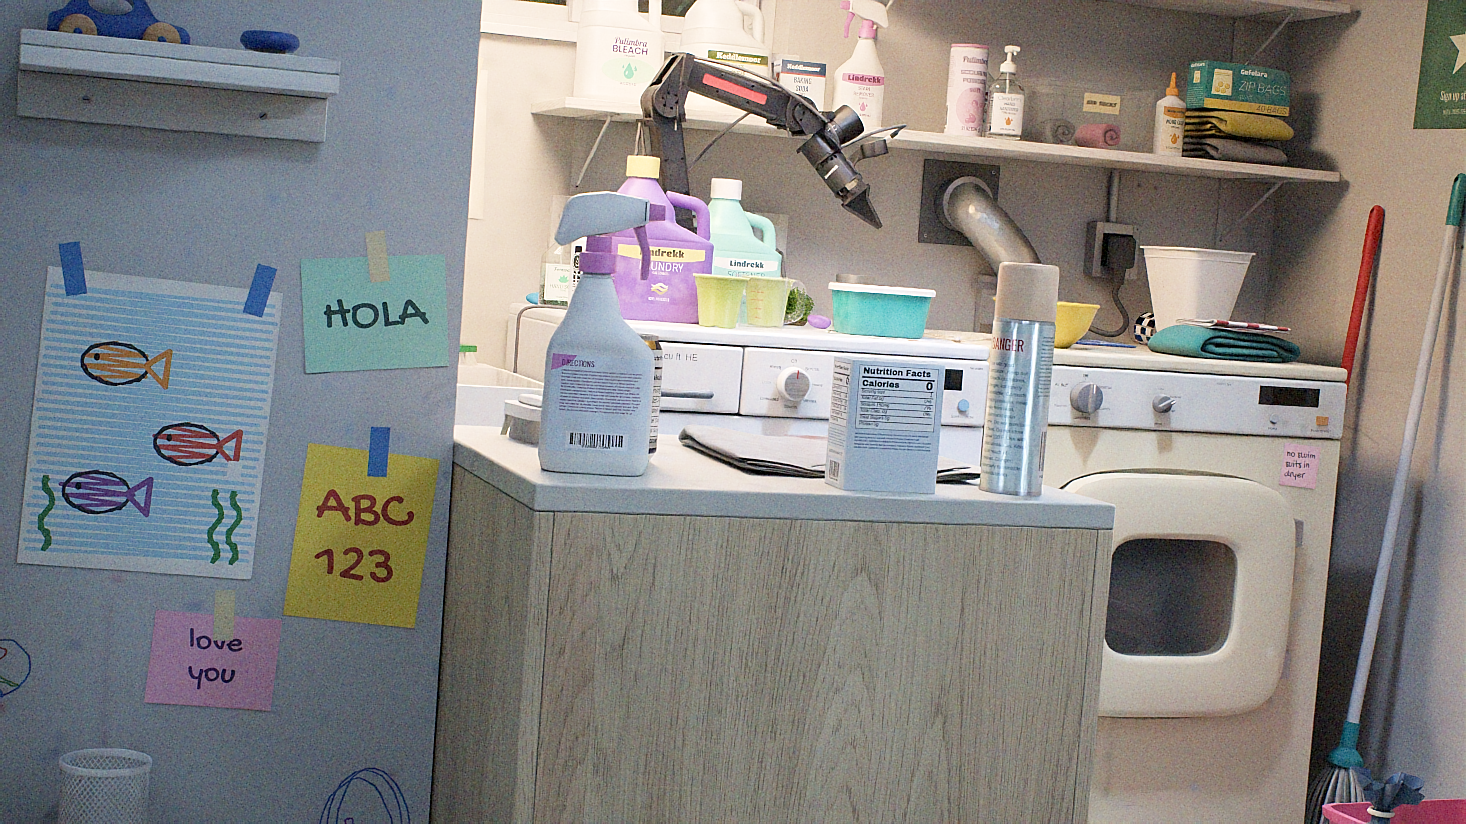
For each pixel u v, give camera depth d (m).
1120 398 3.664
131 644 2.011
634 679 1.810
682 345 3.404
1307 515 3.814
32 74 1.923
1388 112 4.182
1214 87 4.274
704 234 3.597
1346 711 4.219
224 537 2.028
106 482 1.989
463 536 2.035
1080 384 3.624
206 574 2.026
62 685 1.994
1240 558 3.732
